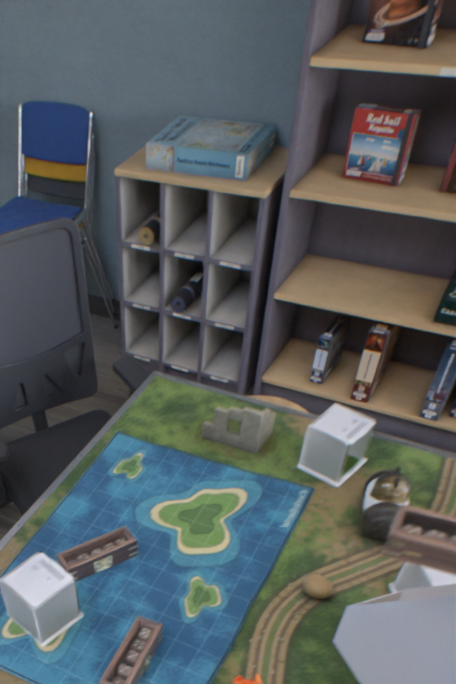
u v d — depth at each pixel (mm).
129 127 2757
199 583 1236
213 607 1201
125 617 1204
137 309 3060
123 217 2662
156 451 1465
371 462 1392
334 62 1965
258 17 2267
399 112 2086
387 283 2542
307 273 2637
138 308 3064
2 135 3088
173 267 2774
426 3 1870
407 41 1951
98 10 2509
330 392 2768
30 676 1145
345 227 2581
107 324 3470
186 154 2383
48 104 2828
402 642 935
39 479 2140
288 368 2892
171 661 1140
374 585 1201
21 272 2014
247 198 2658
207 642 1156
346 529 1287
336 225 2593
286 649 1137
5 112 2999
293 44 2269
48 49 2705
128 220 2702
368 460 1396
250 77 2404
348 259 2659
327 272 2628
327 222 2603
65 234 1977
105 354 3307
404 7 1905
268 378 2862
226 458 1438
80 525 1353
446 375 2454
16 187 3247
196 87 2520
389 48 1971
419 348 2762
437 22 1914
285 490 1359
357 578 1214
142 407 1569
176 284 2860
